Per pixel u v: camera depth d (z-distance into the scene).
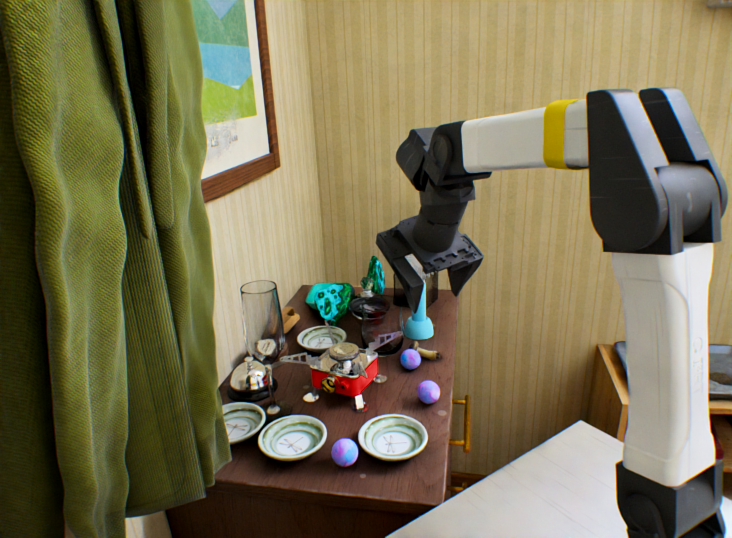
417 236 0.721
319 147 1.448
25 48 0.297
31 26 0.297
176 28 0.457
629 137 0.382
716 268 1.354
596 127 0.406
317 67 1.374
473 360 1.589
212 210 0.887
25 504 0.430
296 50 1.277
